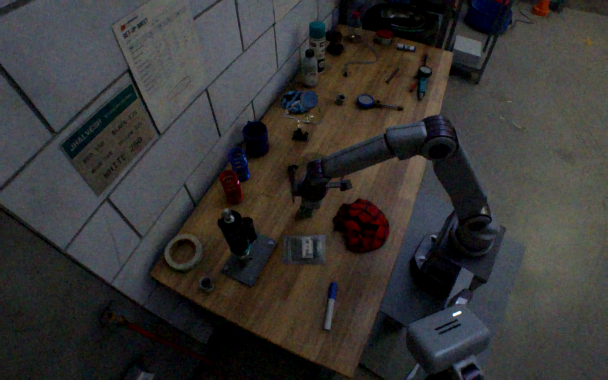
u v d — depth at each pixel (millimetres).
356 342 767
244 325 800
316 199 753
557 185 2090
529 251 1815
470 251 812
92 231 657
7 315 514
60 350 659
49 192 527
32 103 446
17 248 500
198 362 1510
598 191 2049
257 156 1109
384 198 1005
